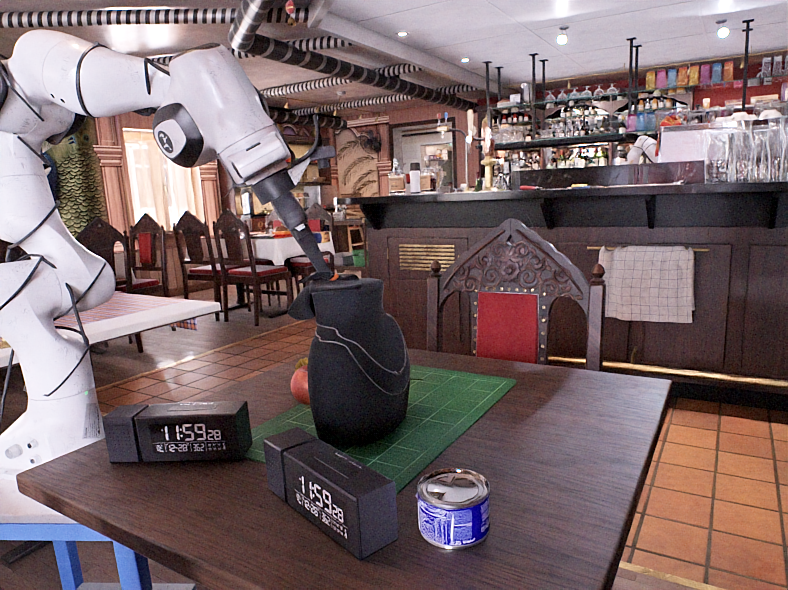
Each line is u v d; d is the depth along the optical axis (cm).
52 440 96.9
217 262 708.9
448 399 94.3
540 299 129.2
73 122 97.6
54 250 97.3
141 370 371.3
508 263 131.7
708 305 262.6
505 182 494.0
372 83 529.8
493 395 95.2
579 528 57.6
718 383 267.8
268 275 491.7
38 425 97.7
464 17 395.4
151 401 312.5
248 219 685.7
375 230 353.8
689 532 173.9
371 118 857.9
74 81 80.7
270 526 60.5
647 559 162.6
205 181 684.7
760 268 248.6
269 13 349.9
